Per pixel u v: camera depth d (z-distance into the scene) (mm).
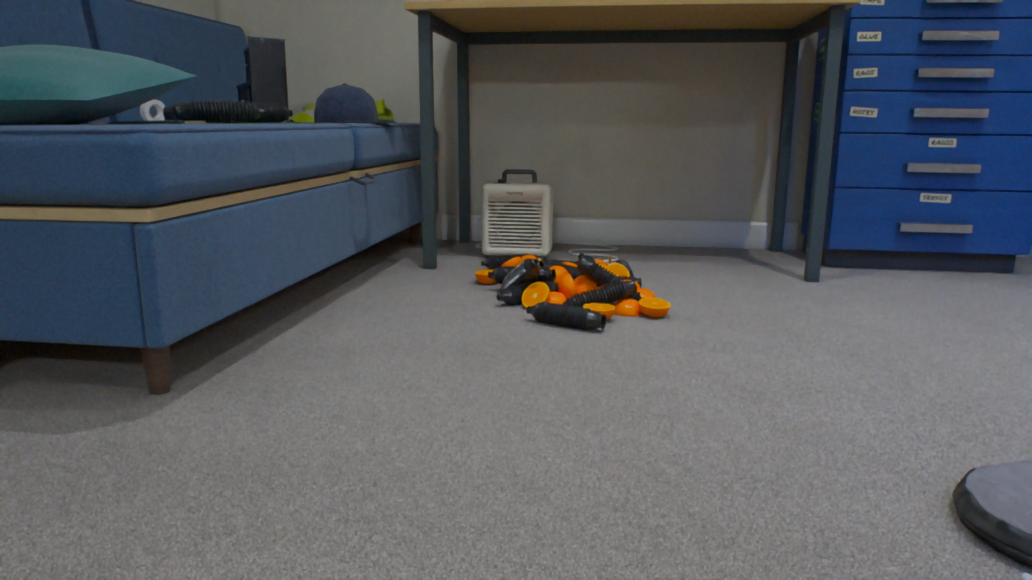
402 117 2689
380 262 2314
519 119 2629
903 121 2100
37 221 1082
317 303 1791
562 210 2679
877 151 2129
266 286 1410
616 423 1084
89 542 767
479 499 864
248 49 2136
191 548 759
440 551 758
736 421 1092
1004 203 2109
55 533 783
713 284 2018
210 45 2427
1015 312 1729
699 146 2559
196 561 736
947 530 796
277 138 1415
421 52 2069
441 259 2368
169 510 833
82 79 1121
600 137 2601
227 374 1285
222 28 2515
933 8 2023
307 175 1575
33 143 1050
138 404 1146
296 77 2713
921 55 2259
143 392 1197
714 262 2337
